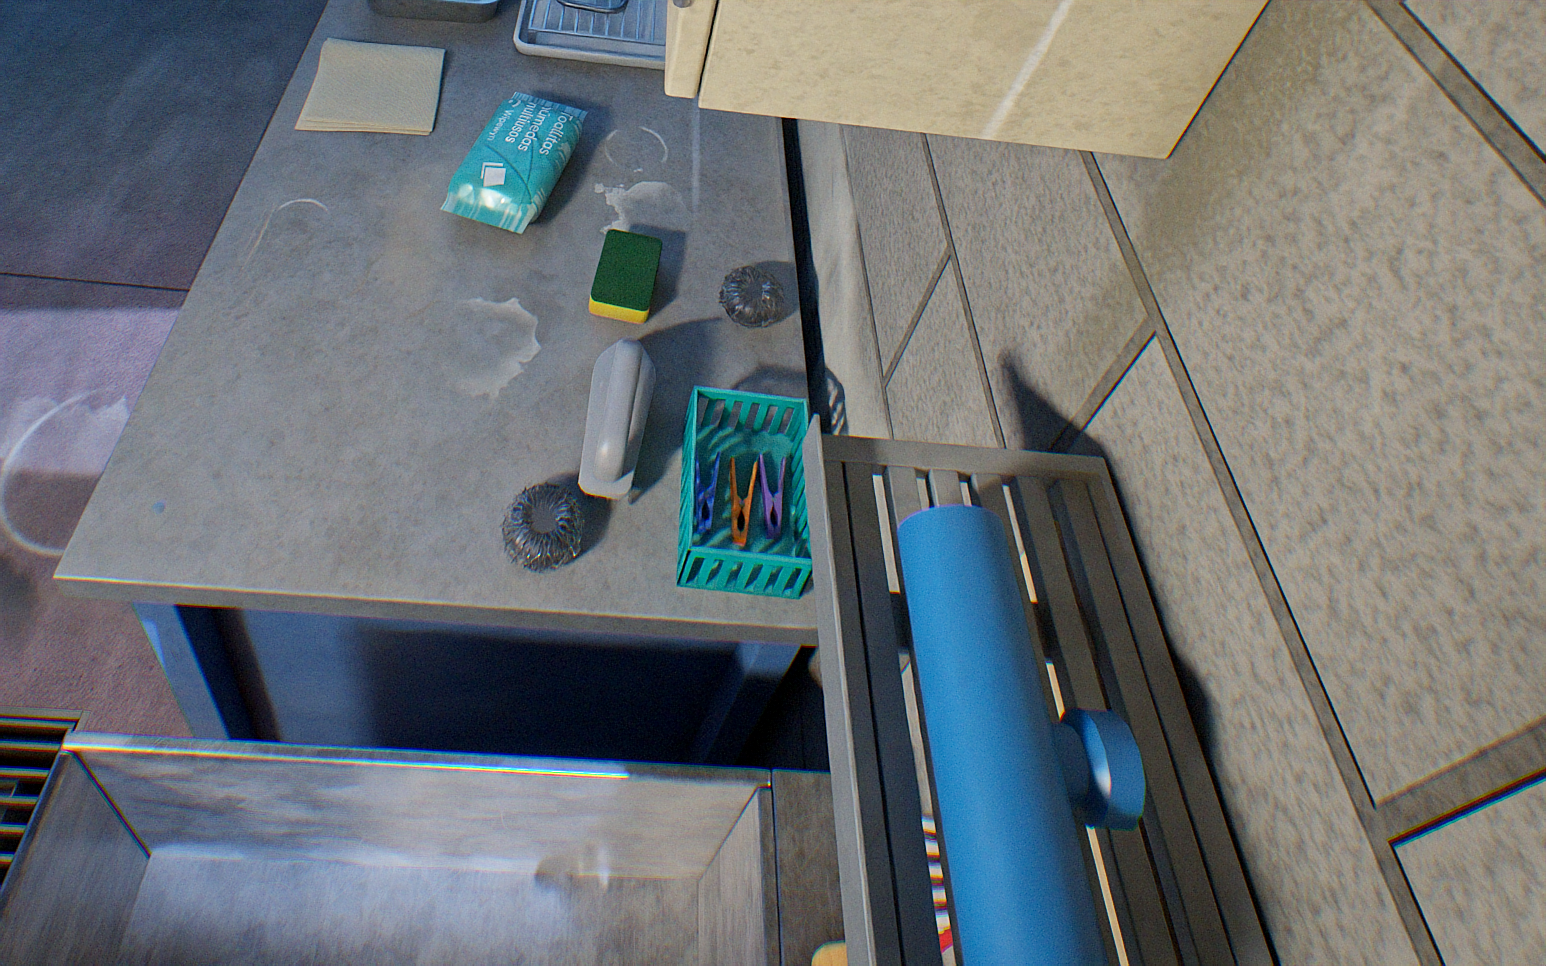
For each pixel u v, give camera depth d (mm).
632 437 930
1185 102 472
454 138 1238
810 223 1246
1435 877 311
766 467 959
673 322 1076
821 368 1111
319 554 845
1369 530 351
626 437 883
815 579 455
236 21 2594
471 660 1063
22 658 1459
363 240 1100
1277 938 371
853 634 433
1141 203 518
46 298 1909
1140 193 520
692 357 1046
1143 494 486
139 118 2291
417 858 903
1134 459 497
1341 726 353
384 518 875
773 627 855
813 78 464
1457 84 337
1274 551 395
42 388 1773
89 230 2040
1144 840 431
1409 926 318
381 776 755
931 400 774
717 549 829
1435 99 345
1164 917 372
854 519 472
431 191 1168
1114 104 473
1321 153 396
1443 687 316
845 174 1108
